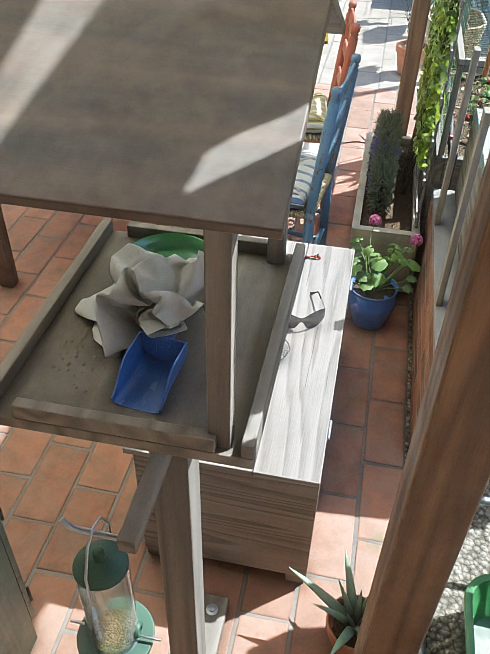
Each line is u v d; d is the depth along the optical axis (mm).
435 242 2341
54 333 830
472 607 1625
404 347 2551
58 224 3152
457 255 2283
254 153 488
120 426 696
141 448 712
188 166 486
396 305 2749
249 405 746
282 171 479
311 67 526
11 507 1976
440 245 2327
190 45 545
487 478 738
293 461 1556
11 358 765
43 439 2171
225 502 1640
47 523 1940
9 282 2754
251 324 852
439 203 2372
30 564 1837
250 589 1797
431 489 768
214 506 1660
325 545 1903
